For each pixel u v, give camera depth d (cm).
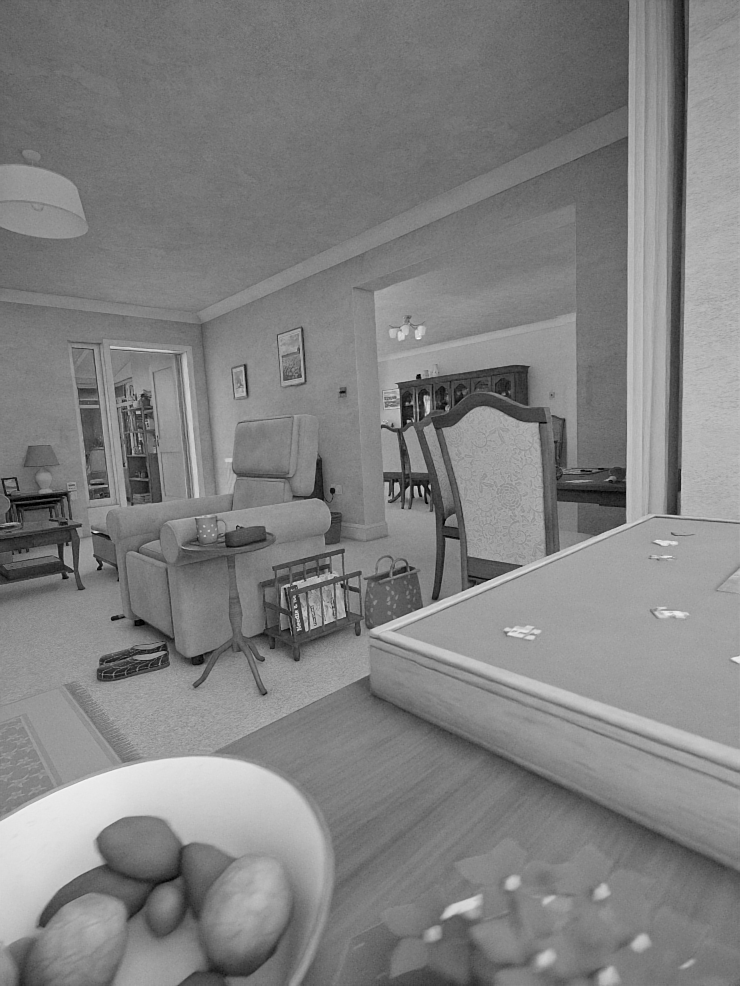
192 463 636.1
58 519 346.3
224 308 575.0
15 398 497.8
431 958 11.5
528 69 223.8
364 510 444.2
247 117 246.6
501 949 8.2
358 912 22.7
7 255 402.0
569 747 29.3
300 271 466.4
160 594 220.1
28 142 257.2
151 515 261.9
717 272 136.3
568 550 63.8
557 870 10.9
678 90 147.0
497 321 749.2
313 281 458.5
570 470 252.9
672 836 25.7
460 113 252.3
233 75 217.8
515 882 10.7
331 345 450.8
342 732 36.6
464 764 32.4
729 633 38.0
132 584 246.9
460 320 728.9
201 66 211.7
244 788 24.6
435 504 273.1
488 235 326.4
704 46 132.7
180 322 606.1
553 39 207.1
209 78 218.9
